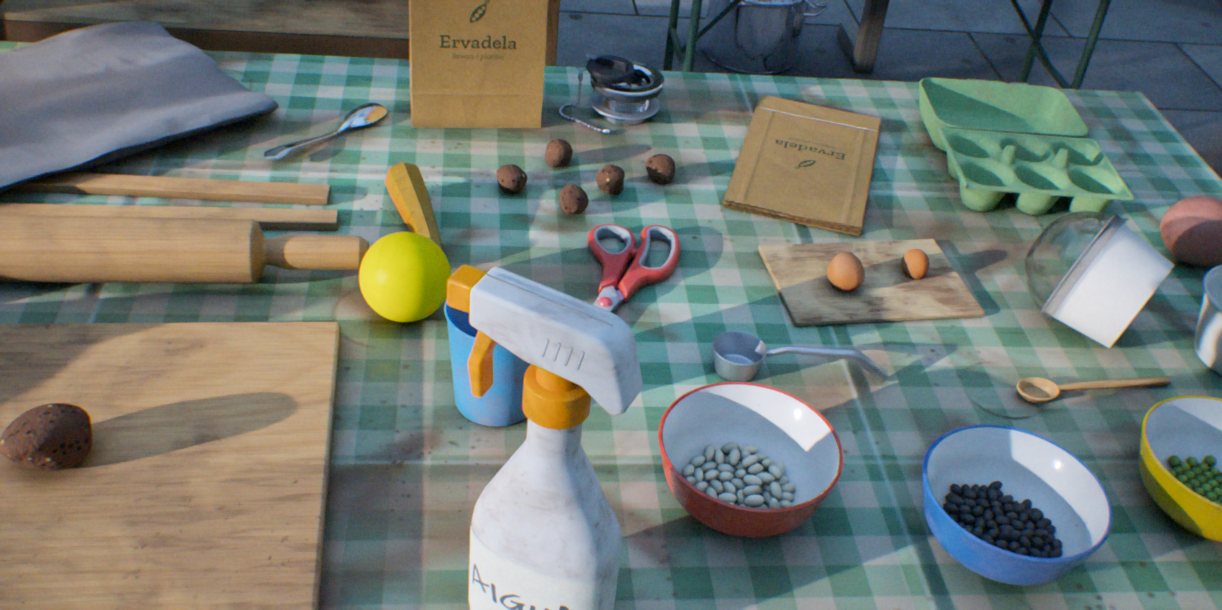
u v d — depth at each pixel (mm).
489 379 603
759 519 713
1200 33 3419
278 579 676
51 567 667
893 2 3378
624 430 824
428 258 859
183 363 809
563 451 592
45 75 1112
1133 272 902
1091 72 3134
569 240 999
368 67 1205
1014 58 3156
